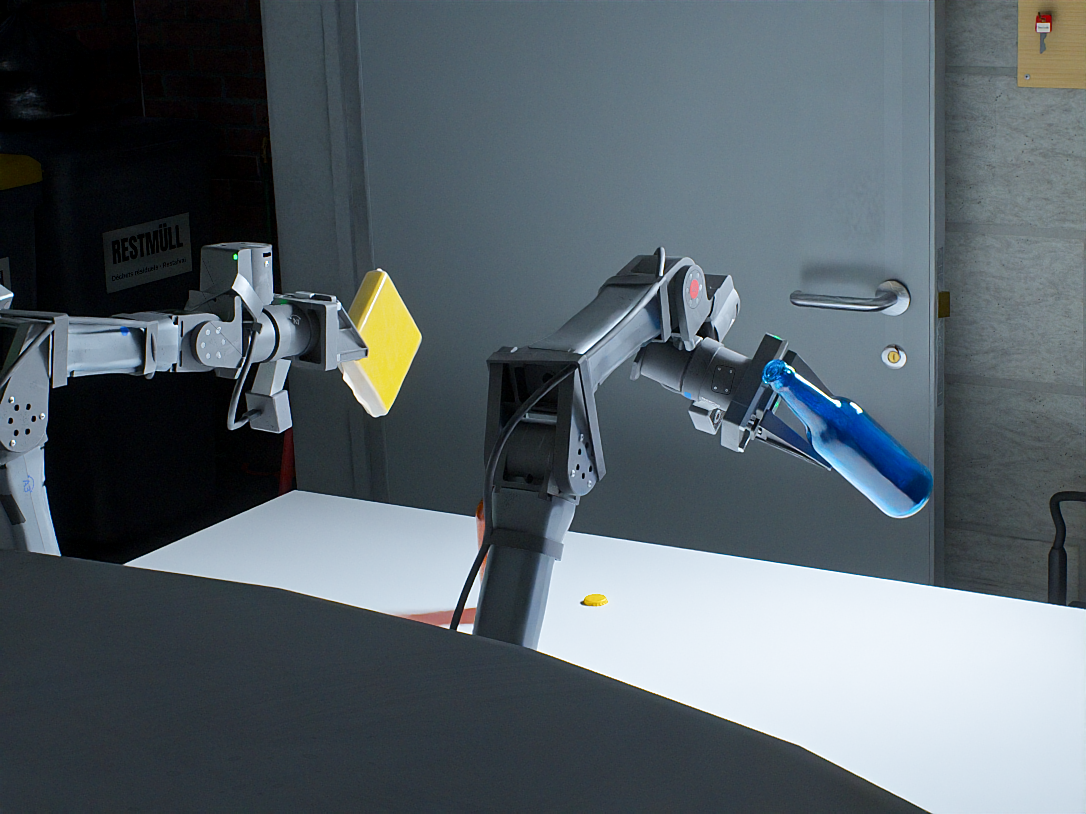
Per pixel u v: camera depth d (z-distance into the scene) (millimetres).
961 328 3210
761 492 3276
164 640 315
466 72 3362
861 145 3060
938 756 2249
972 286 3185
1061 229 3093
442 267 3473
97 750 266
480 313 3457
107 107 6420
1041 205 3098
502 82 3334
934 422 3106
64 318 2066
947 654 2516
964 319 3204
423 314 3514
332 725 279
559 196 3331
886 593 2719
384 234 3516
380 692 293
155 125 5502
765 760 274
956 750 2261
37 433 2071
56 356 2071
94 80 6368
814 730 2326
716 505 3321
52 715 279
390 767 265
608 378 3365
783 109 3107
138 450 5545
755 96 3124
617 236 3296
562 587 2793
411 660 309
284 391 2365
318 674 300
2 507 2084
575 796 258
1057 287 3116
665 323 2069
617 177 3271
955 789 2172
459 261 3454
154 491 5614
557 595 2765
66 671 298
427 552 2951
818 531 3242
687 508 3349
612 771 267
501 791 259
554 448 1916
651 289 2024
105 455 5453
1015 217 3124
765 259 3179
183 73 6431
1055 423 3166
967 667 2476
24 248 5123
